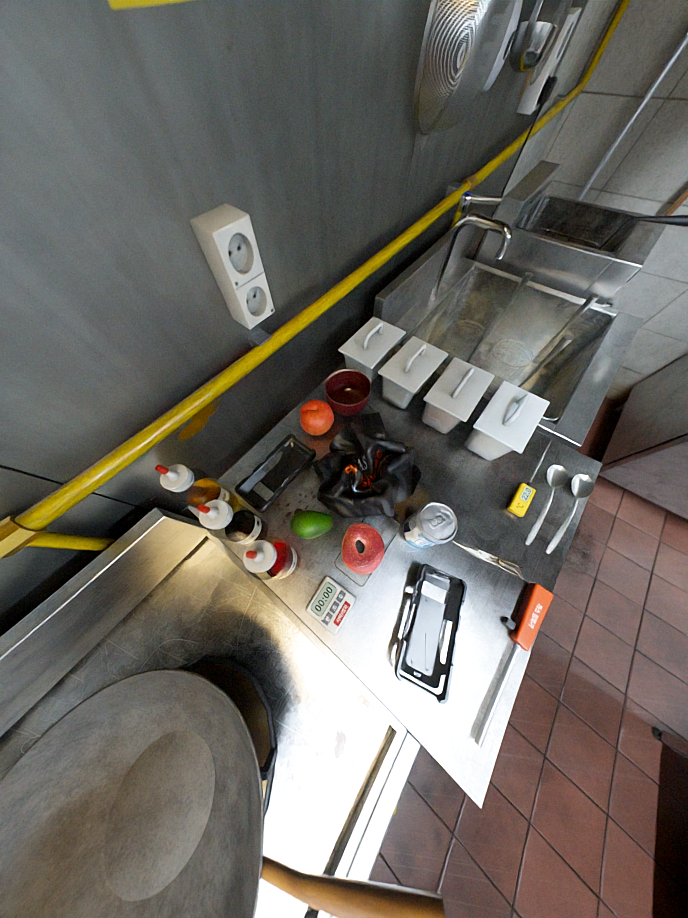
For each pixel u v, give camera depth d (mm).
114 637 520
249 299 387
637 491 1278
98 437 357
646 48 975
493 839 906
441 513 406
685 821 941
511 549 488
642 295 1326
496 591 457
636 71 1004
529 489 524
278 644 513
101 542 420
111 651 511
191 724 412
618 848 911
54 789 363
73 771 373
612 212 857
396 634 428
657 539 1332
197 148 280
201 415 473
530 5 597
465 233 810
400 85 435
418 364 574
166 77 244
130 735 400
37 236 233
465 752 370
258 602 545
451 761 367
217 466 596
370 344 602
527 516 516
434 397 533
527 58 558
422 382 551
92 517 421
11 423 285
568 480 551
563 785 959
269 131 322
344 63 352
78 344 289
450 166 673
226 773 385
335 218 467
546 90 759
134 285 297
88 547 404
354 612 441
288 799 428
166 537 480
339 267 545
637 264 733
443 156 626
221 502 351
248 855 325
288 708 473
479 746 362
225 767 388
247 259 351
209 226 299
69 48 207
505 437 491
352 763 444
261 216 364
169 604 544
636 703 1060
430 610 436
